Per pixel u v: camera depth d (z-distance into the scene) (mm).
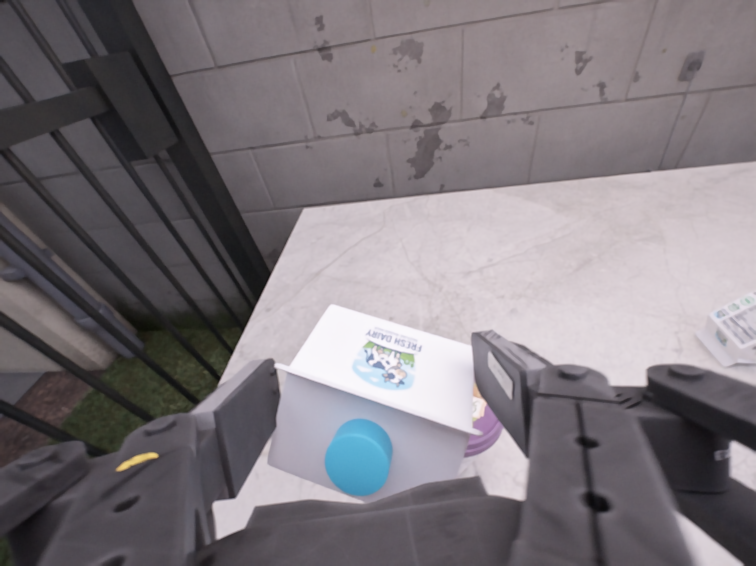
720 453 51
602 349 459
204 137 974
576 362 449
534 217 742
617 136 898
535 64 794
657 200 724
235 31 785
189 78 864
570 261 610
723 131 869
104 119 721
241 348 561
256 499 374
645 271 562
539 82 820
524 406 70
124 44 750
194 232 1233
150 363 782
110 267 699
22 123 542
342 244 771
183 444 54
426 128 918
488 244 688
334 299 624
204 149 985
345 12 747
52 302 1339
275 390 100
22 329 535
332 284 660
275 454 100
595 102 843
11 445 1309
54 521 50
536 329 502
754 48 740
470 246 692
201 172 970
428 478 92
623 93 827
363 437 85
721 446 51
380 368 103
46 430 559
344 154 985
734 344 393
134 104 751
